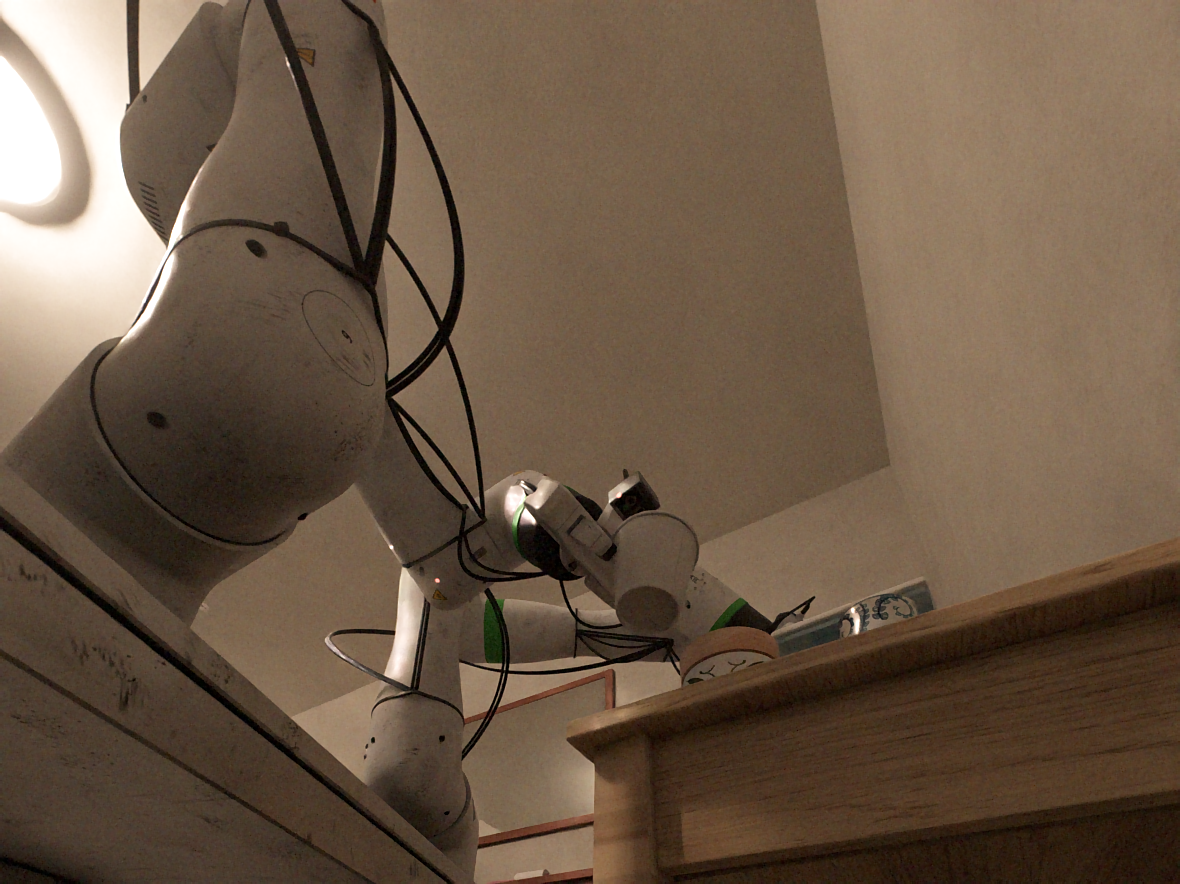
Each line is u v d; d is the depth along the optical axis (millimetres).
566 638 1090
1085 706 314
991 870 383
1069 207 553
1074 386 642
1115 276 513
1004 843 343
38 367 2062
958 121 743
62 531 195
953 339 1022
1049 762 311
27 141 1503
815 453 2230
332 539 2674
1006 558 1084
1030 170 603
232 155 328
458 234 456
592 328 1891
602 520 651
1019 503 927
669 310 1840
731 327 1874
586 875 1589
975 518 1223
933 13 725
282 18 314
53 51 1418
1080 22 463
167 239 559
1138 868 370
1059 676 327
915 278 1151
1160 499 542
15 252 1772
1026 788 311
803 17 1331
